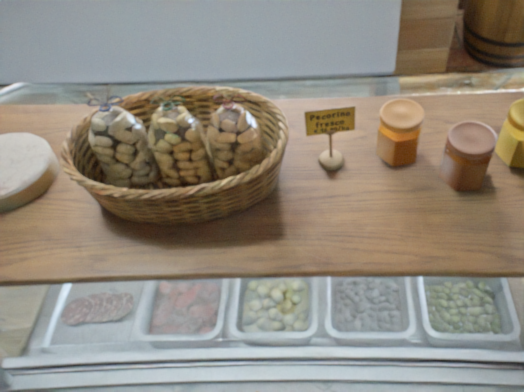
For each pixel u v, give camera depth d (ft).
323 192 2.588
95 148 2.454
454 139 2.398
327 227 2.455
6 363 3.517
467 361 3.352
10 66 5.504
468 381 3.287
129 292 4.127
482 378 3.314
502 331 3.717
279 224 2.482
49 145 2.910
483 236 2.378
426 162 2.671
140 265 2.392
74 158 2.520
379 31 5.099
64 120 3.030
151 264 2.391
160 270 2.368
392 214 2.480
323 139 2.817
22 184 2.609
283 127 2.471
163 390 3.389
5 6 5.011
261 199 2.544
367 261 2.329
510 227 2.401
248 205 2.503
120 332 3.929
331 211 2.512
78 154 2.569
